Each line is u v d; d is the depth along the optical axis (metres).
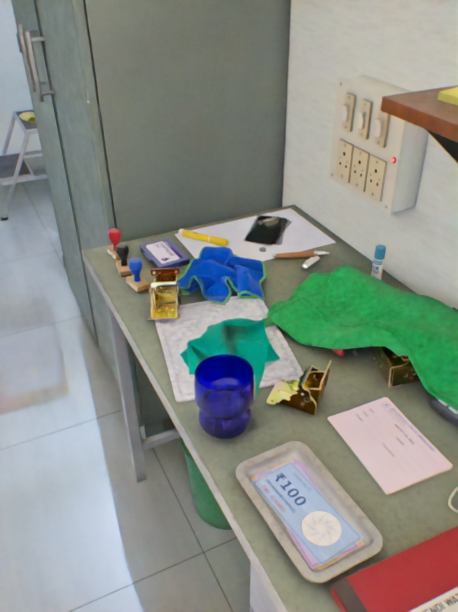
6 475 1.723
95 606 1.399
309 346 1.001
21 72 3.360
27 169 3.138
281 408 0.877
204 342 0.973
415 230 1.098
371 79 1.078
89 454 1.788
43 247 2.877
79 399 1.988
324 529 0.700
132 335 1.029
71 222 1.862
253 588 0.787
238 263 1.182
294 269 1.213
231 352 0.944
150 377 0.956
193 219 1.440
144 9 1.139
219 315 1.070
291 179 1.468
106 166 1.272
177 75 1.236
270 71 1.326
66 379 2.072
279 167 1.474
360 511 0.706
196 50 1.226
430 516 0.721
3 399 1.989
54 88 1.507
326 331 0.985
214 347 0.968
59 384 2.051
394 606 0.612
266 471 0.774
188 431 0.840
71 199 1.744
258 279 1.149
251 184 1.463
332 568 0.646
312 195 1.398
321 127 1.289
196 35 1.210
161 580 1.452
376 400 0.883
